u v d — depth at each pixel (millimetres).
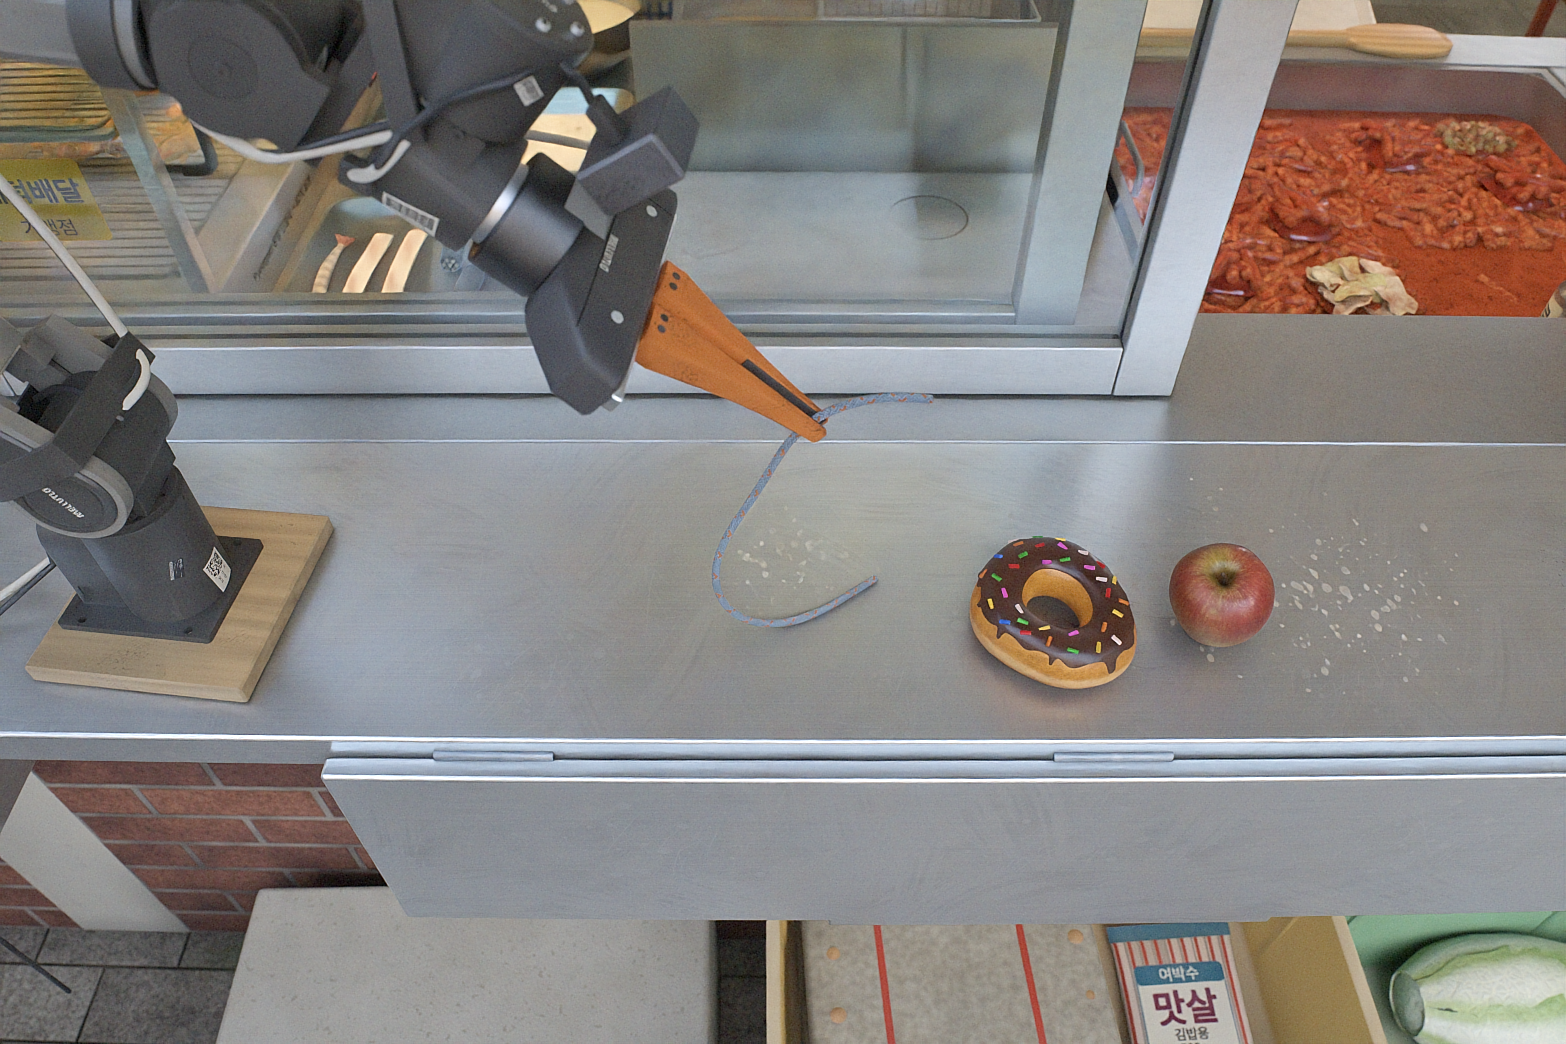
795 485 773
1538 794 655
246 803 1213
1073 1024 1032
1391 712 649
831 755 647
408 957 1204
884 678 666
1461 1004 1282
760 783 640
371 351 803
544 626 691
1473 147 1309
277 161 442
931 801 655
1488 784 645
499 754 644
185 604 663
